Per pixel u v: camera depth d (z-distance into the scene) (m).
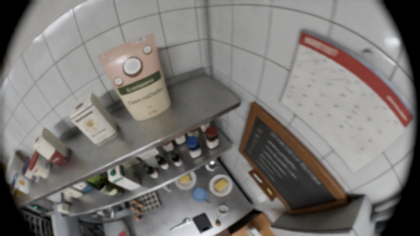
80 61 0.268
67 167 0.261
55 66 0.201
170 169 0.615
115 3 0.223
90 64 0.301
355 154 0.133
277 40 0.240
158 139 0.349
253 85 0.401
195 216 0.797
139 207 0.827
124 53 0.264
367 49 0.063
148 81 0.331
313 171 0.254
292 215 0.386
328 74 0.161
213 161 1.122
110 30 0.276
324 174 0.217
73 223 0.396
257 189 0.702
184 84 0.543
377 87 0.067
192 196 0.902
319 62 0.169
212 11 0.377
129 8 0.263
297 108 0.270
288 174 0.376
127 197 0.494
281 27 0.210
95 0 0.171
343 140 0.163
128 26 0.305
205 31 0.468
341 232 0.079
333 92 0.164
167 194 0.932
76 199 0.410
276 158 0.417
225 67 0.499
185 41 0.458
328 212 0.189
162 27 0.375
